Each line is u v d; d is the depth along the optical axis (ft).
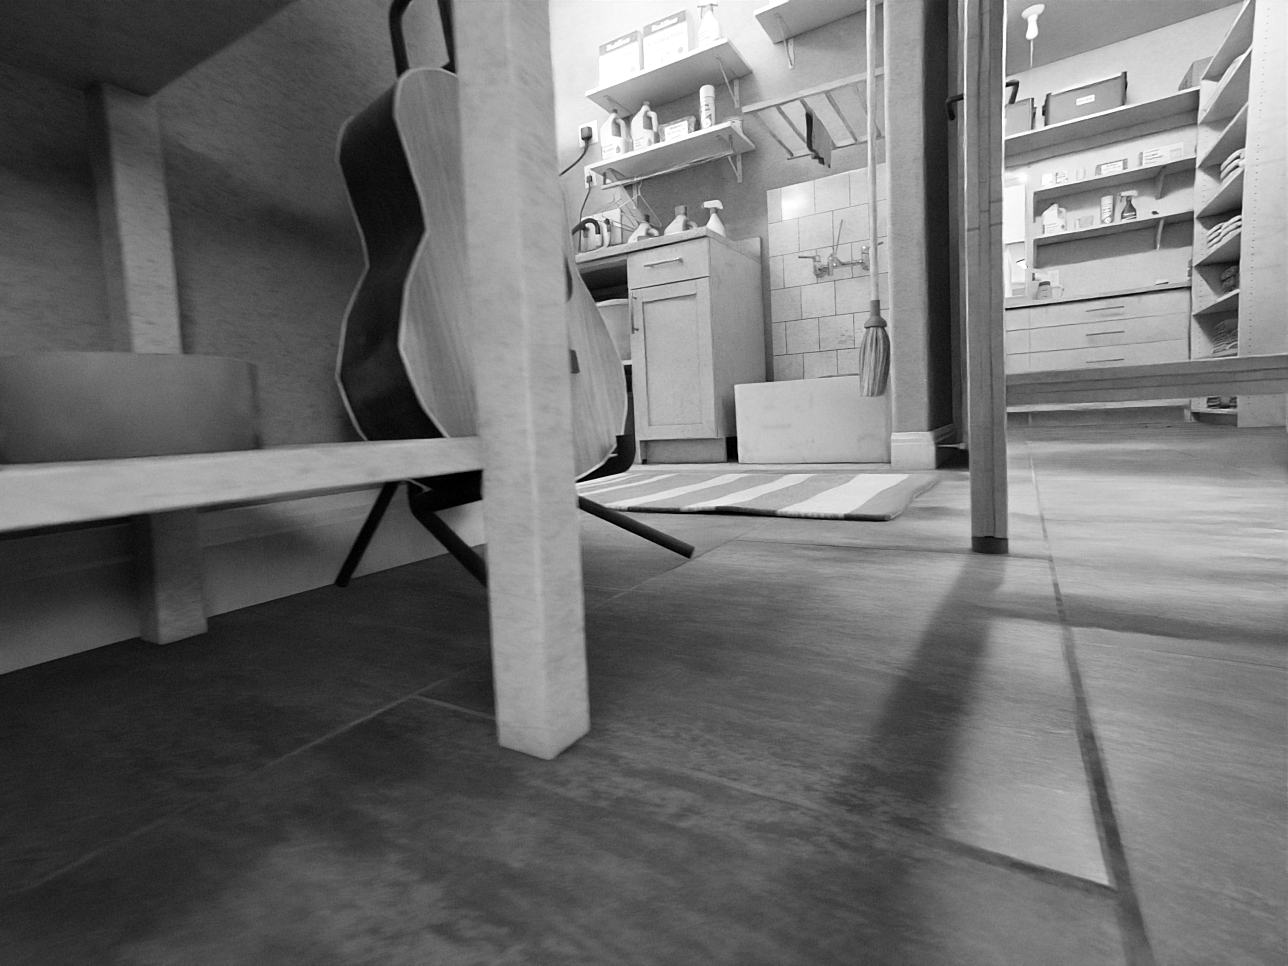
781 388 7.623
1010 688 1.372
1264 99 10.536
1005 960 0.717
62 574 1.915
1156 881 0.829
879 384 6.507
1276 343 10.636
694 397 8.326
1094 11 14.035
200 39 1.675
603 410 2.778
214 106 2.329
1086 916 0.775
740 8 9.593
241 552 2.340
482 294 1.155
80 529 1.988
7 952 0.821
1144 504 3.622
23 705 1.577
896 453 6.284
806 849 0.898
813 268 9.087
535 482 1.131
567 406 1.211
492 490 1.179
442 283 2.118
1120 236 15.485
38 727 1.446
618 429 2.848
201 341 2.277
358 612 2.199
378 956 0.758
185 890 0.892
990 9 2.463
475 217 1.150
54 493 0.658
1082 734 1.177
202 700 1.525
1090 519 3.241
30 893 0.919
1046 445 8.690
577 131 11.277
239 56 2.407
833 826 0.945
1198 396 2.244
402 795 1.080
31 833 1.056
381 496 2.459
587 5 10.974
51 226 1.944
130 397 0.964
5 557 1.829
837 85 6.973
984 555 2.574
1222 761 1.088
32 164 1.915
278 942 0.790
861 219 8.903
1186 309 13.757
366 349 2.025
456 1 1.134
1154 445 7.827
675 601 2.143
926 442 6.157
